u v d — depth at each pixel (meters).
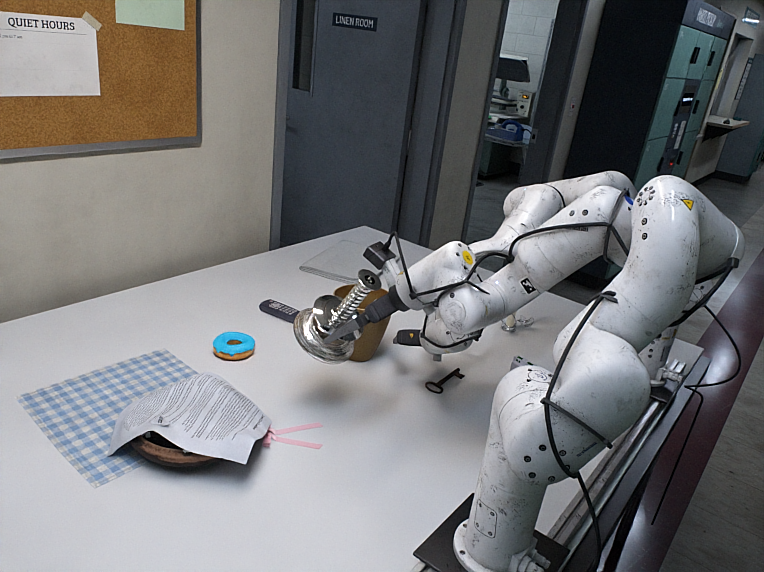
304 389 1.316
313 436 1.172
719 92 8.526
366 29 2.821
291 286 1.802
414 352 1.525
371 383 1.370
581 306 1.931
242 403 1.125
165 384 1.268
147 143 1.611
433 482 1.094
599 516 1.069
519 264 0.978
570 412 0.673
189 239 1.851
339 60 2.979
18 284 1.486
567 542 0.984
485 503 0.843
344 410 1.263
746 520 2.252
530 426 0.695
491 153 7.036
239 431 1.041
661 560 2.021
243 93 1.823
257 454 1.106
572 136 4.070
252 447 1.122
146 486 1.000
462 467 1.142
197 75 1.659
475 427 1.264
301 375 1.365
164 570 0.858
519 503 0.816
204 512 0.965
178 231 1.809
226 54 1.729
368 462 1.122
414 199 2.924
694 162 7.732
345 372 1.399
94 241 1.606
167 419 1.037
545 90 3.780
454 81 2.686
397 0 2.667
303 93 3.200
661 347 1.409
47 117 1.388
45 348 1.339
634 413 0.669
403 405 1.305
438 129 2.759
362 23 2.828
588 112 3.958
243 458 1.001
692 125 4.647
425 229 2.950
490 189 6.705
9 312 1.492
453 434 1.232
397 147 2.865
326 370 1.397
